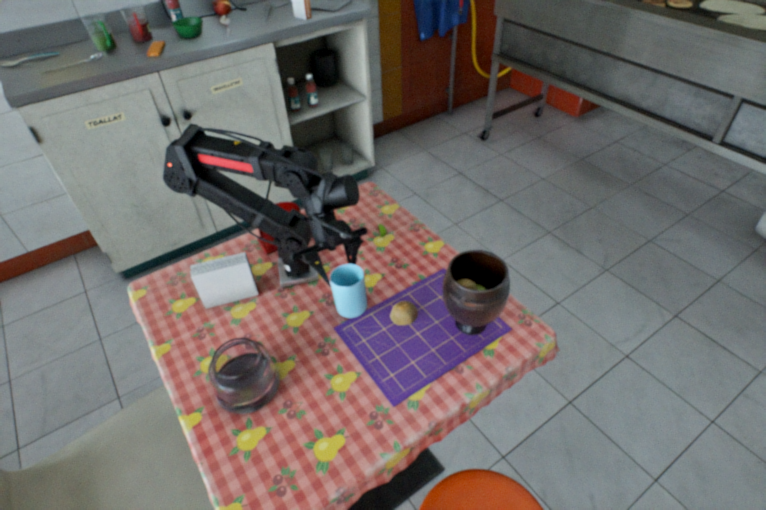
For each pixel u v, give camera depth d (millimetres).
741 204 2431
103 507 1055
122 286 2150
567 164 2752
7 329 1989
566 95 3145
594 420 1611
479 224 2385
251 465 793
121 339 1931
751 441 1542
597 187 2579
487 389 888
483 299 851
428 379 898
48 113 1595
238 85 1915
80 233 2286
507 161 2796
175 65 1732
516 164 2769
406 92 2984
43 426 1663
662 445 1542
